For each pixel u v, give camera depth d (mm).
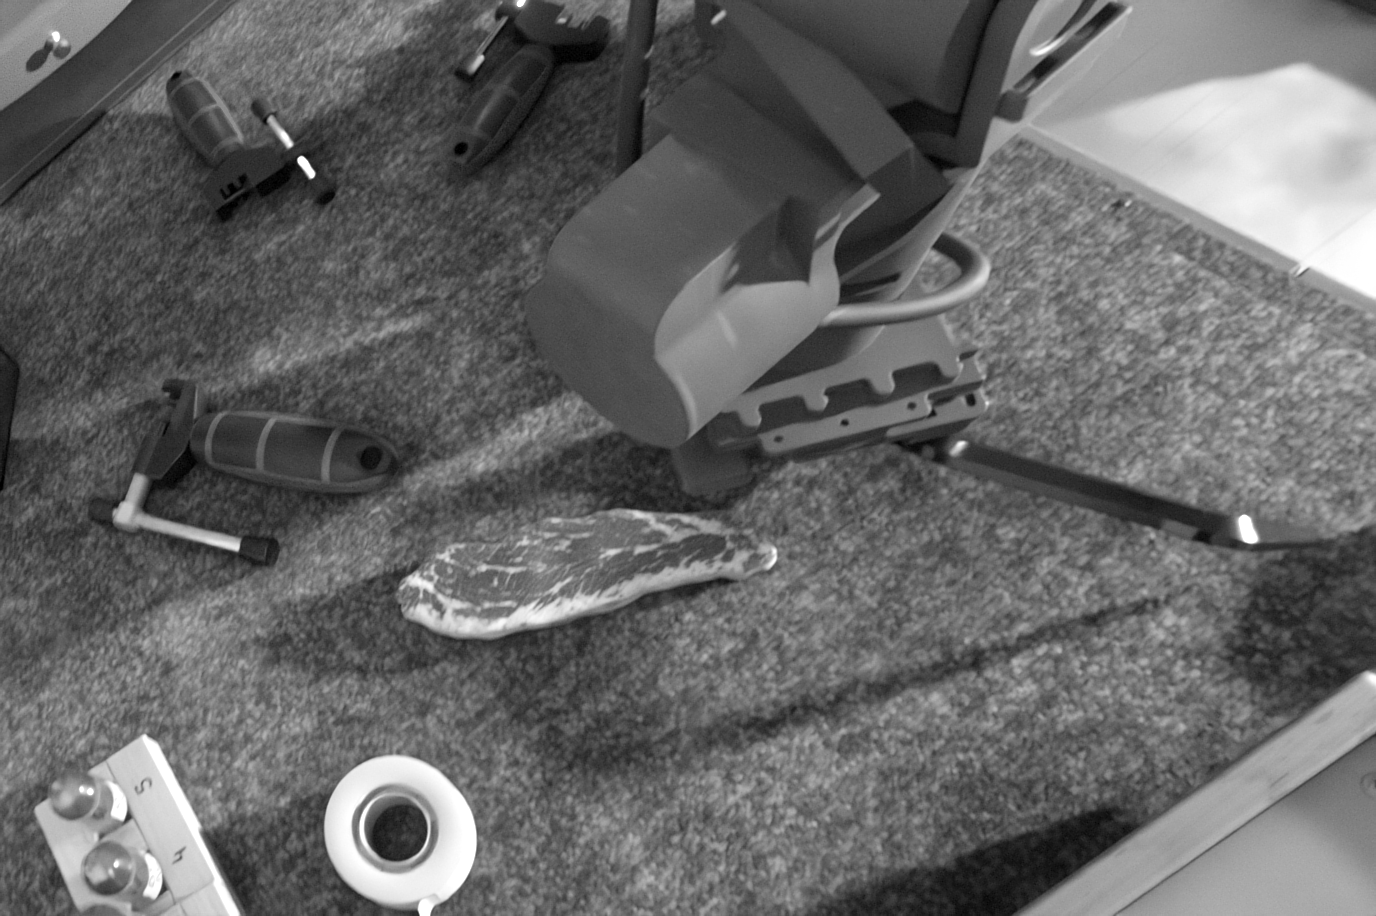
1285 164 516
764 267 311
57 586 619
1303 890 314
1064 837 409
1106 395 459
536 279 579
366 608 545
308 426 563
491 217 604
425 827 495
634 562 496
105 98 752
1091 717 420
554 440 542
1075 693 424
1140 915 326
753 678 468
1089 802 410
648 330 303
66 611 610
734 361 315
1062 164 502
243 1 742
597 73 614
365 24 693
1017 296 487
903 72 270
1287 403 434
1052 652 432
